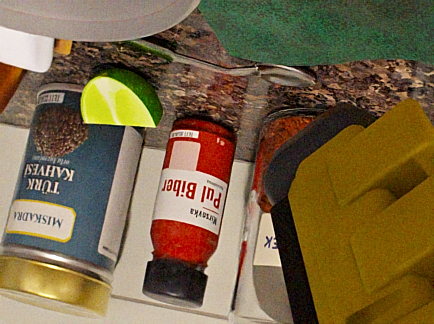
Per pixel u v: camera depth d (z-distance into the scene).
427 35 0.322
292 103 0.491
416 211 0.073
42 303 0.541
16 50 0.367
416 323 0.066
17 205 0.521
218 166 0.535
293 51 0.361
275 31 0.347
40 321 0.597
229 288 0.586
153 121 0.481
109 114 0.491
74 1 0.159
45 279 0.499
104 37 0.157
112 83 0.476
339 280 0.074
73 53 0.487
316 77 0.450
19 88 0.563
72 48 0.481
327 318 0.073
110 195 0.531
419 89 0.438
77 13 0.159
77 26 0.159
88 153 0.525
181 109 0.538
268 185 0.090
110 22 0.156
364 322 0.070
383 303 0.070
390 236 0.073
